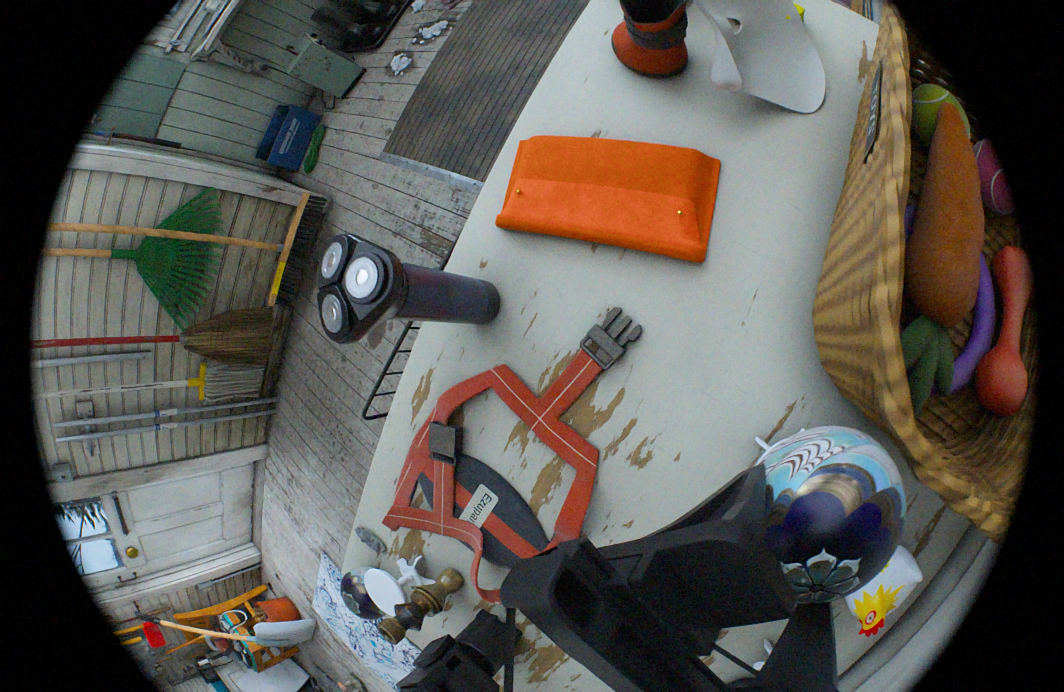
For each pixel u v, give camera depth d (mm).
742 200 262
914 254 159
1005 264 118
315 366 1465
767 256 258
